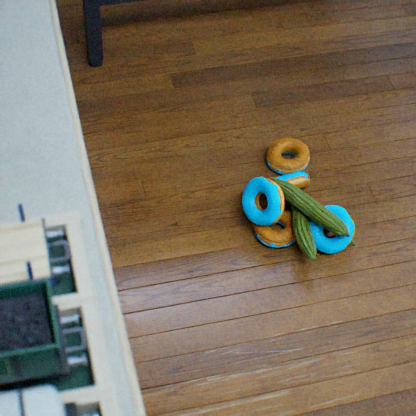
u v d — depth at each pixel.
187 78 2.195
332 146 2.051
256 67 2.232
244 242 1.852
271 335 1.701
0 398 0.535
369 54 2.286
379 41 2.325
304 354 1.675
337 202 1.936
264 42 2.302
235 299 1.755
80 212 0.747
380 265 1.823
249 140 2.055
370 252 1.845
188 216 1.895
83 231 0.733
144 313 1.726
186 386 1.621
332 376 1.644
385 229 1.888
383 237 1.873
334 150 2.043
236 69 2.224
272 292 1.769
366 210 1.923
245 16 2.376
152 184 1.953
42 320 0.601
